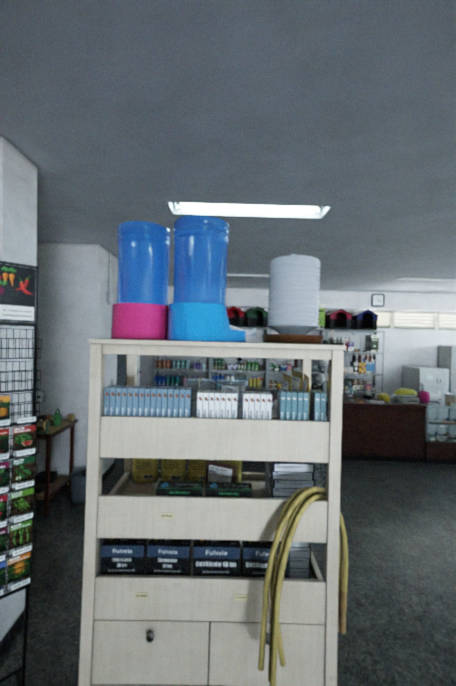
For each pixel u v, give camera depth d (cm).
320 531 147.3
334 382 145.7
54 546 296.8
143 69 137.6
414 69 134.9
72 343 398.3
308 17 114.5
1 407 166.9
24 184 206.9
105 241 383.9
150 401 148.9
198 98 152.5
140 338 159.1
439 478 469.7
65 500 377.7
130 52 129.9
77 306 397.7
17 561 173.7
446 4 110.3
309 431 146.7
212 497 147.8
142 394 148.5
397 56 129.0
